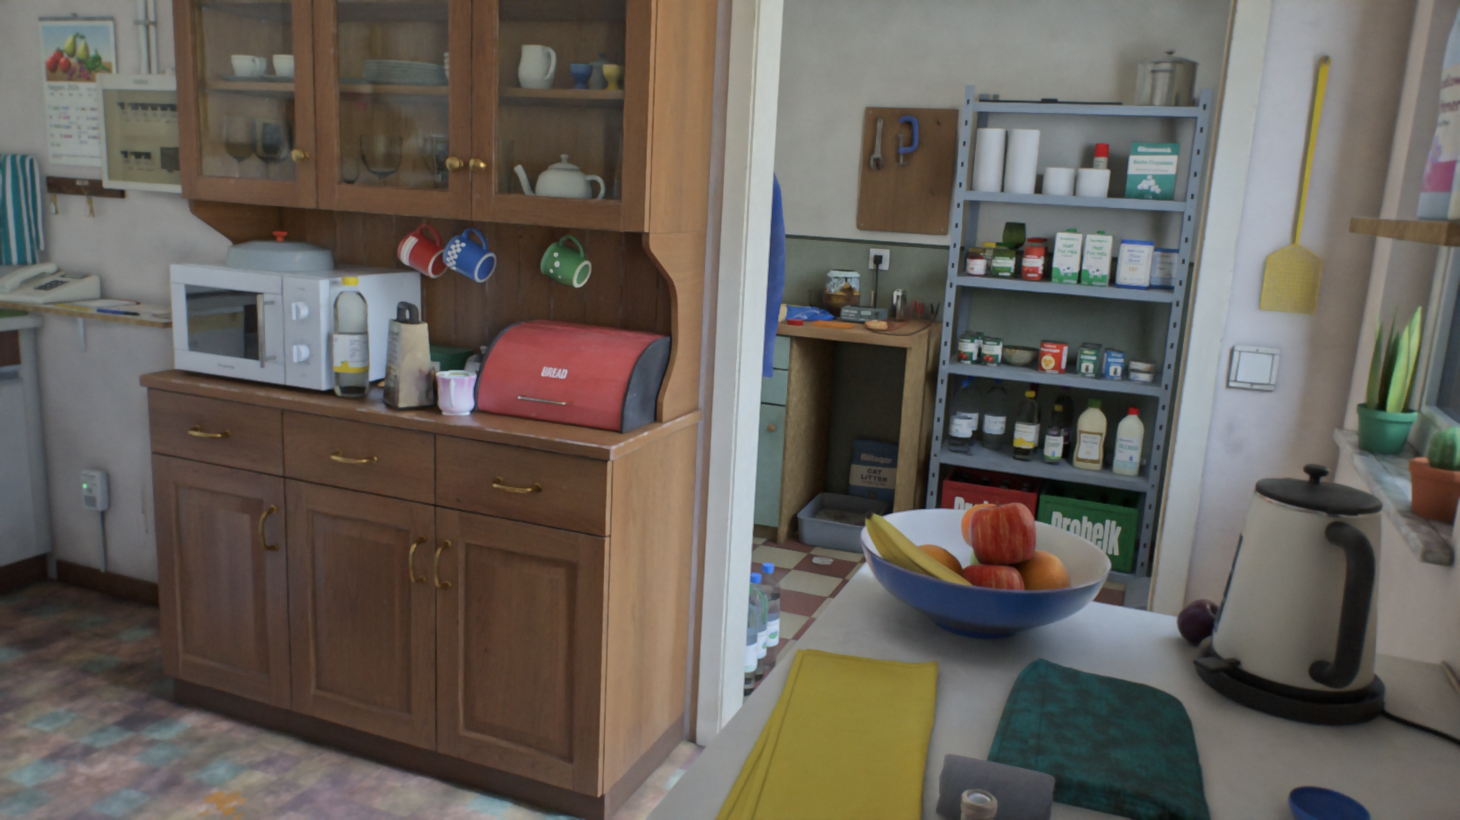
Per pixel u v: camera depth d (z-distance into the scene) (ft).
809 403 14.516
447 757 8.227
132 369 10.718
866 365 15.252
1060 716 3.340
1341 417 6.812
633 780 8.168
